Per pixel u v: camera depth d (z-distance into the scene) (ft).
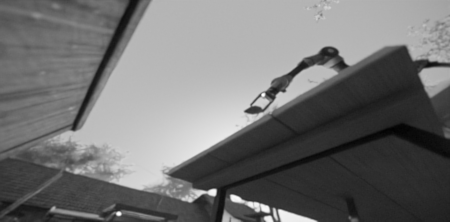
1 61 0.393
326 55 2.297
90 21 0.489
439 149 0.522
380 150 0.910
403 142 0.850
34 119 0.683
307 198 1.532
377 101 0.654
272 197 1.538
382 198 1.478
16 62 0.423
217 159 1.034
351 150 0.918
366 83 0.594
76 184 32.290
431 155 0.934
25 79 0.487
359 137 0.728
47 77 0.545
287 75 2.245
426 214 1.819
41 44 0.433
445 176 1.123
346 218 2.045
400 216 1.909
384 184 1.249
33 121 0.689
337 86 0.606
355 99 0.649
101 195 32.321
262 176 1.044
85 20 0.473
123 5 0.533
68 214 17.257
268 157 0.877
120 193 36.290
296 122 0.758
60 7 0.392
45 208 23.343
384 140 0.842
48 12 0.381
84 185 33.055
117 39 0.636
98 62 0.688
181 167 1.138
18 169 28.837
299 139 0.798
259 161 0.912
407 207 1.652
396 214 1.851
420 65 2.369
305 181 1.247
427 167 1.037
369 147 0.891
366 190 1.348
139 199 37.449
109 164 81.693
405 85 0.595
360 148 0.901
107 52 0.676
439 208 1.648
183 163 1.167
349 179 1.200
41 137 0.841
